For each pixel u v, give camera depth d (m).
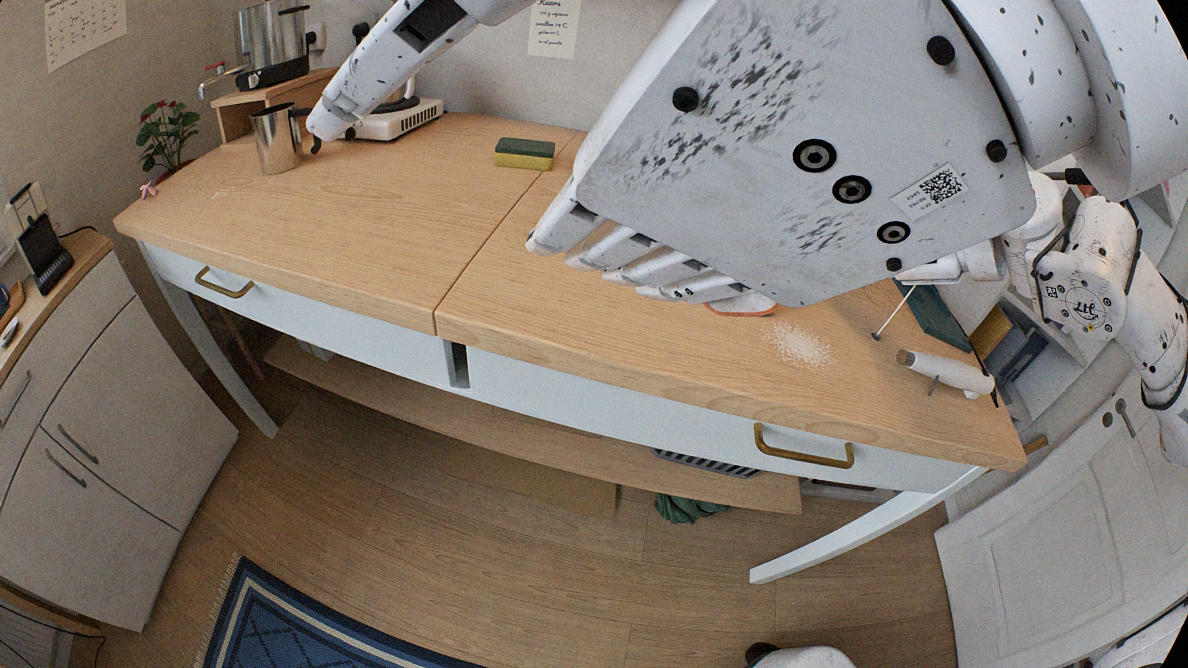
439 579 0.866
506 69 0.716
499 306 0.341
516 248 0.409
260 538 0.784
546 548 0.987
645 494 1.152
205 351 0.685
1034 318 0.471
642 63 0.058
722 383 0.319
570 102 0.753
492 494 1.076
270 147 0.449
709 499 0.919
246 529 0.784
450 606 0.820
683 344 0.345
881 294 0.513
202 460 0.753
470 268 0.373
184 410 0.681
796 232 0.075
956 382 0.343
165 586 0.525
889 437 0.318
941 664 0.639
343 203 0.435
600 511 1.079
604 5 0.583
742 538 1.072
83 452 0.304
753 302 0.396
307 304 0.415
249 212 0.400
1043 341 0.643
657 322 0.361
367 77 0.065
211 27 0.575
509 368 0.409
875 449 0.386
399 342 0.422
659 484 0.933
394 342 0.425
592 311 0.356
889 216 0.059
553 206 0.118
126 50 0.305
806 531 1.099
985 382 0.340
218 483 0.842
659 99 0.054
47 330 0.220
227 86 0.752
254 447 0.973
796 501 0.933
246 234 0.364
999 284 0.476
